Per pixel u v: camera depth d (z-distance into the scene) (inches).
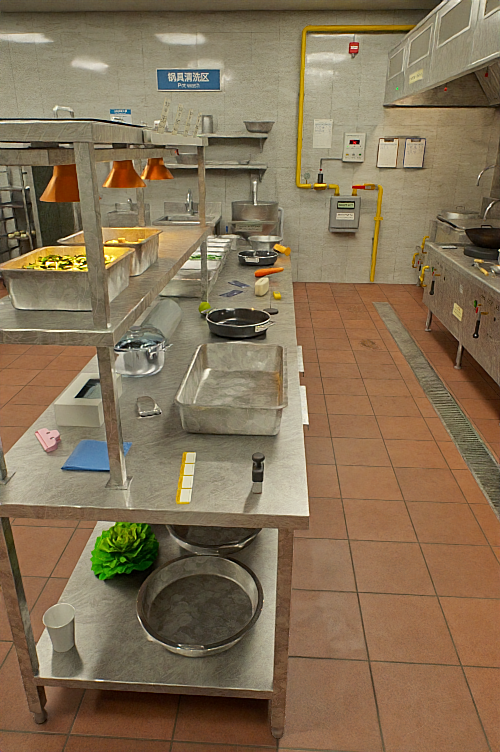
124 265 56.26
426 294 191.04
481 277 136.55
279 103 238.47
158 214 260.22
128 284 58.78
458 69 136.01
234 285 126.94
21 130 38.98
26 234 253.19
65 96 242.31
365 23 224.95
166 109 55.91
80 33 232.32
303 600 79.50
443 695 65.81
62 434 60.71
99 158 54.83
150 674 59.42
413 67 183.58
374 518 97.23
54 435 58.90
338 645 72.34
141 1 212.87
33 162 43.16
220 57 232.83
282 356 74.63
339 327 200.89
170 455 56.72
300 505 48.92
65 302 49.58
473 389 149.76
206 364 78.10
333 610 77.81
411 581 83.12
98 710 63.78
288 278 134.12
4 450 118.16
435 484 107.21
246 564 75.21
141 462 55.42
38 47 235.32
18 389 147.85
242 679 58.93
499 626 75.38
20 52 236.48
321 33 227.24
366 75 232.33
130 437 60.18
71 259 56.48
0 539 51.69
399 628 74.96
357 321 208.01
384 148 241.94
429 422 131.52
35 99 243.50
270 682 58.62
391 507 100.25
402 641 72.99
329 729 61.87
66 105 243.74
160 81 237.46
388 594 80.67
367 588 81.74
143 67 236.02
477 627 75.20
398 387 150.70
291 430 61.90
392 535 92.99
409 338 189.92
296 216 256.90
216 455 56.77
